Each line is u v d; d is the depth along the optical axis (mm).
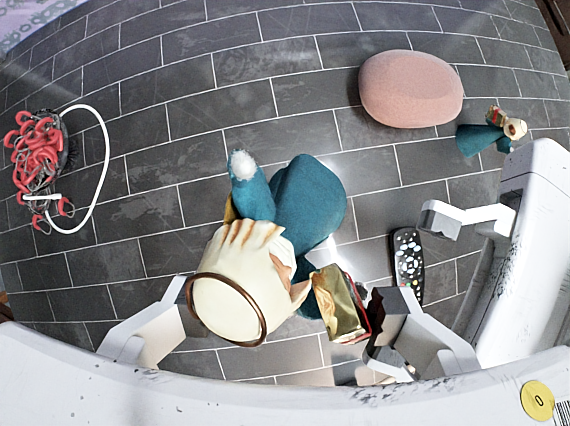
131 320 74
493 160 478
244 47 466
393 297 90
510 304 93
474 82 471
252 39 466
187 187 477
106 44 462
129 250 481
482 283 122
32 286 484
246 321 64
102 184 475
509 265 97
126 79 467
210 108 471
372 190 479
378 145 476
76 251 481
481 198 482
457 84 385
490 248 123
